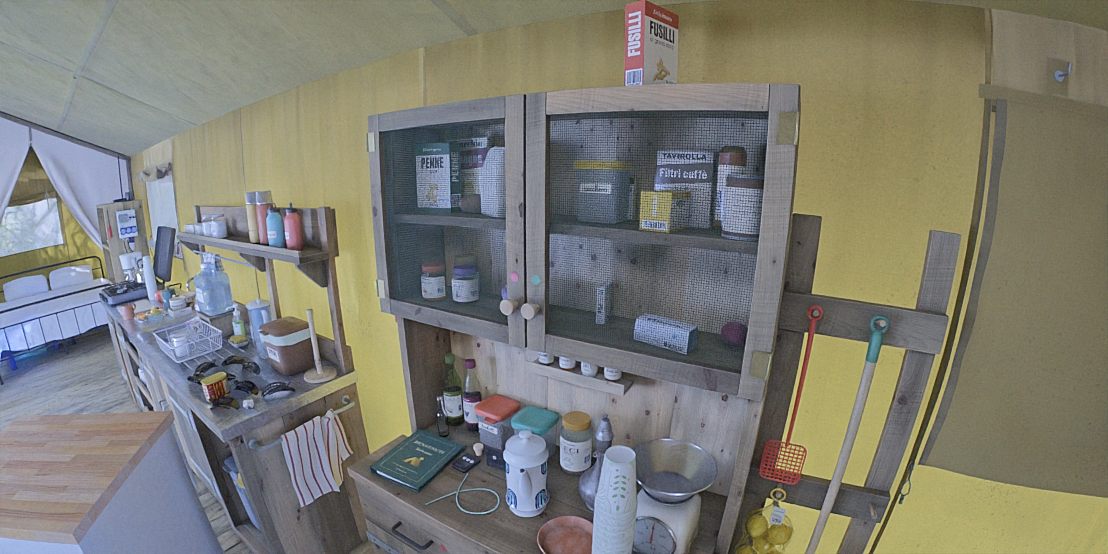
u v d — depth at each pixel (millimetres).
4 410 2244
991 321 734
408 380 1298
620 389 1076
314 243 1669
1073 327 629
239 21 1163
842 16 758
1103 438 628
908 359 790
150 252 3583
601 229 870
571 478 1171
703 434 1080
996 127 646
